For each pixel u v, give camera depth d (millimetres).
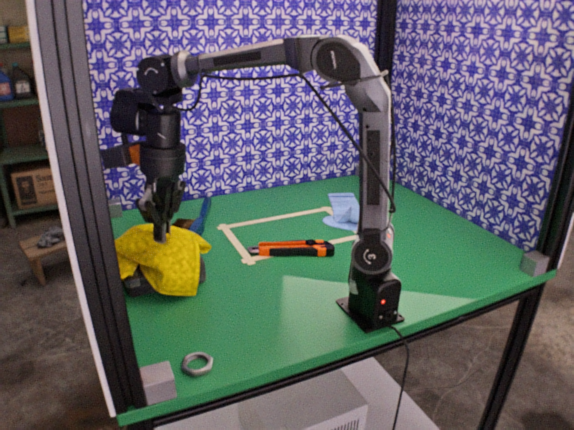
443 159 1111
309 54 560
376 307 668
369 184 626
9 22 2819
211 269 848
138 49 970
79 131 394
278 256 898
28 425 1497
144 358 620
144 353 630
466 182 1051
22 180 2946
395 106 1249
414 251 921
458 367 1826
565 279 2453
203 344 652
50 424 1511
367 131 597
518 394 1668
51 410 1572
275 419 1067
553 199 797
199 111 1086
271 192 1220
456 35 992
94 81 955
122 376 515
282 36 1101
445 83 1056
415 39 1121
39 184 3006
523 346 936
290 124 1206
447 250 925
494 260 886
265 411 1090
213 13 1008
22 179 2944
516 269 852
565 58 756
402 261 882
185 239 770
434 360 1870
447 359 1873
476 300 758
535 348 1917
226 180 1189
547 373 1766
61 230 2408
